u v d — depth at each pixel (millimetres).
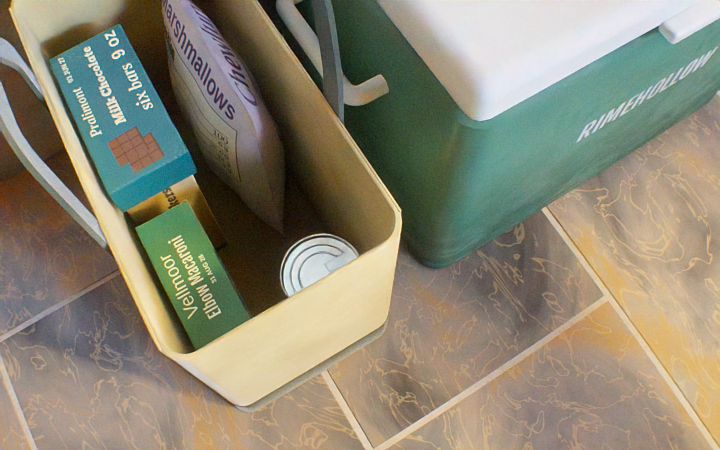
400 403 654
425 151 517
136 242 545
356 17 505
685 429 637
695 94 699
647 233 721
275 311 415
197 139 595
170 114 776
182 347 479
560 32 402
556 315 686
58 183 386
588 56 421
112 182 490
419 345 676
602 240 719
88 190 447
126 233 512
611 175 749
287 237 719
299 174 709
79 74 529
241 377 504
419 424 647
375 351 674
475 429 643
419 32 418
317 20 415
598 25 407
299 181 732
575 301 692
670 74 571
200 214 623
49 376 664
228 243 717
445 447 636
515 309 690
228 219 727
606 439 636
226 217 728
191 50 533
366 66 542
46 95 479
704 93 722
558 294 695
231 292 498
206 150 591
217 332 486
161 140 503
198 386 661
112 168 494
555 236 721
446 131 462
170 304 549
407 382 662
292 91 535
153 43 665
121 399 656
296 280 587
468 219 589
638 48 465
